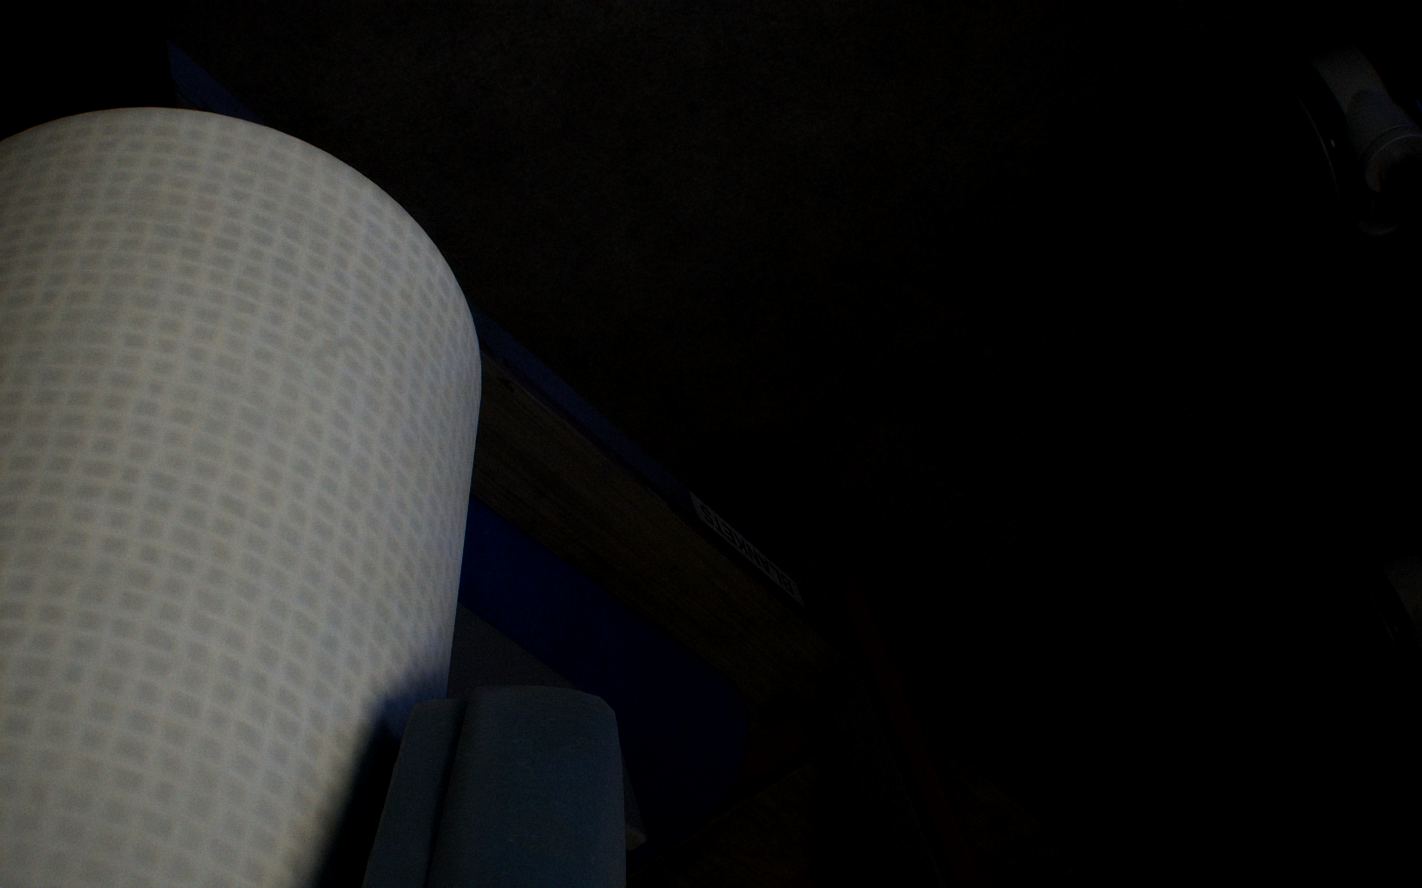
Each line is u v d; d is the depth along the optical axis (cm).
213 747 12.1
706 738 143.4
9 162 15.9
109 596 12.5
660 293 145.7
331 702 13.0
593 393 150.2
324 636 13.2
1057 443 164.9
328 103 129.8
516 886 11.3
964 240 149.1
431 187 135.6
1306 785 204.5
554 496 138.4
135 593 12.6
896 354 154.7
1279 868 213.1
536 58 131.2
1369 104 137.8
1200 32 142.1
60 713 11.8
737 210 142.6
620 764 13.0
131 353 14.0
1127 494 170.8
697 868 168.6
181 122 16.0
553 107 133.8
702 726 143.1
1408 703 199.5
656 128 136.7
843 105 139.1
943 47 137.9
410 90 130.6
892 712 160.5
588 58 132.1
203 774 11.9
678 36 132.6
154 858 11.4
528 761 12.2
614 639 137.5
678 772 142.3
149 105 45.4
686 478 157.9
